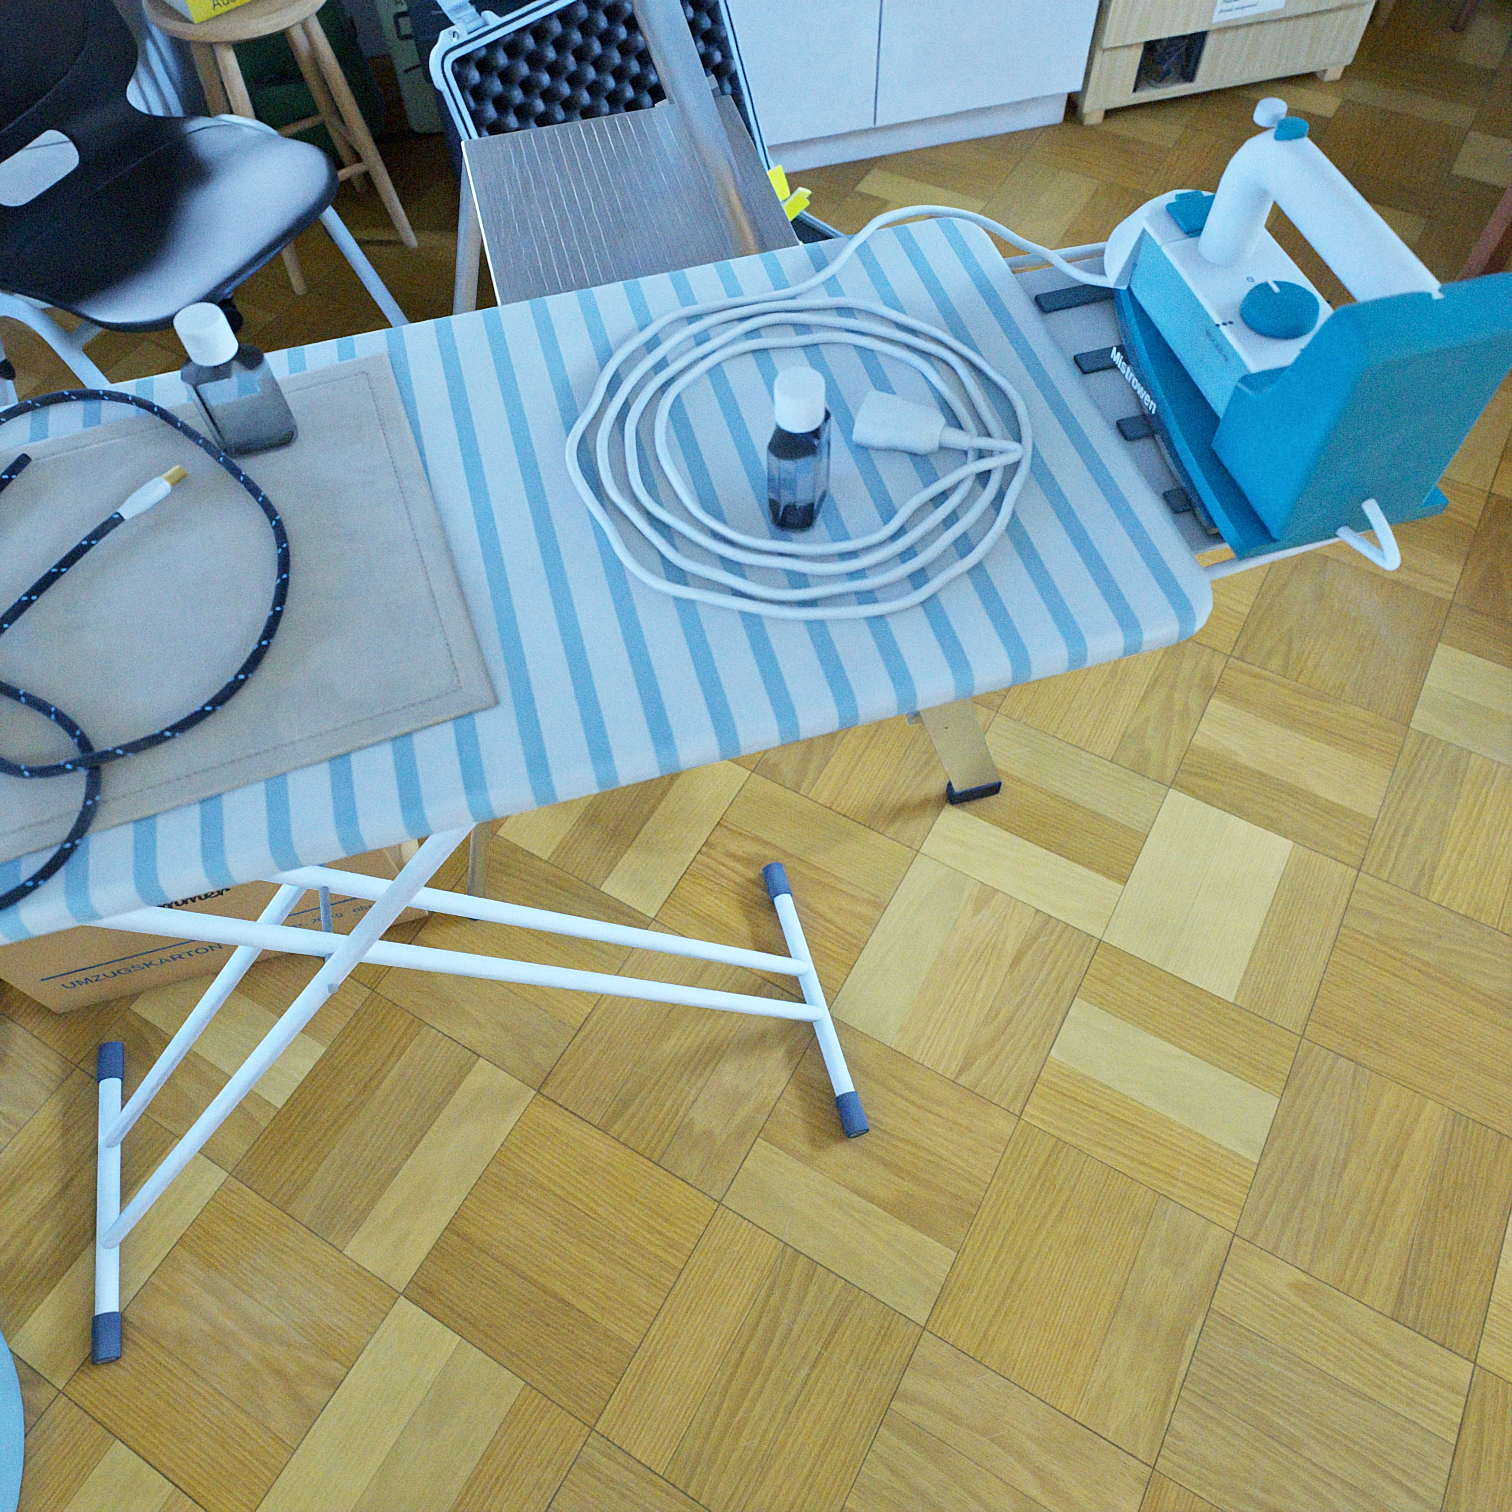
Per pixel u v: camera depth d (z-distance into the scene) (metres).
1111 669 1.664
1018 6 2.127
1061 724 1.617
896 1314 1.230
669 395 0.670
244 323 2.128
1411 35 2.537
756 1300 1.241
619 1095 1.361
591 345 0.704
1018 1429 1.172
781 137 2.216
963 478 0.628
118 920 0.791
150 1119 1.362
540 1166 1.321
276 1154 1.336
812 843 1.529
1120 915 1.463
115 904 0.521
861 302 0.710
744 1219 1.285
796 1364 1.208
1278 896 1.471
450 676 0.573
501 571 0.610
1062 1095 1.347
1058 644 0.576
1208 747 1.591
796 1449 1.168
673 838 1.539
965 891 1.487
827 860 1.516
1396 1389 1.181
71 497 0.646
